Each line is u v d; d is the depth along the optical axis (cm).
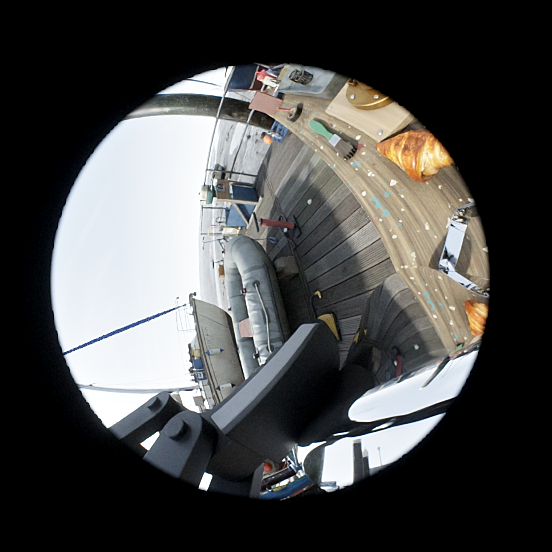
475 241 5.3
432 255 11.1
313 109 21.4
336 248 115.5
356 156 17.8
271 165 198.2
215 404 295.5
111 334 289.4
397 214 14.8
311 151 117.9
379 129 10.7
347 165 20.1
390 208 15.6
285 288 194.8
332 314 120.9
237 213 265.6
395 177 13.2
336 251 115.8
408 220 13.5
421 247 12.5
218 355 362.2
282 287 201.5
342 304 113.8
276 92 29.2
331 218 115.5
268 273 135.5
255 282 132.7
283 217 184.6
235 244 163.3
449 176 6.0
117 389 226.8
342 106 13.6
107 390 202.2
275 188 195.0
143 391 274.0
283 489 55.1
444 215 8.5
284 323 126.9
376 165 15.2
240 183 250.3
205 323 416.3
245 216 279.4
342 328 113.9
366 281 92.5
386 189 15.2
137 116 66.9
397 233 15.5
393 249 16.5
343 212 103.0
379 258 81.4
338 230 110.8
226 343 407.3
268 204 220.5
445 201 7.8
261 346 119.1
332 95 13.9
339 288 116.2
